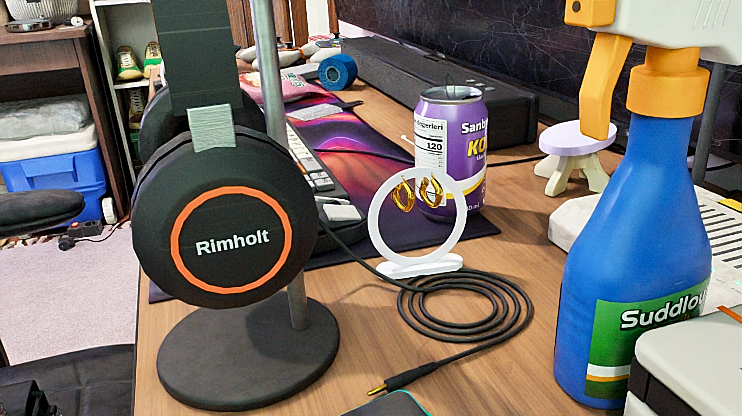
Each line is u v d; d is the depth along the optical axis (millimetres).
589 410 321
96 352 788
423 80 832
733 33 259
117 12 2552
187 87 232
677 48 252
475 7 857
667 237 283
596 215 296
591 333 300
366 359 369
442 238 506
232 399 331
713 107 481
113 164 2293
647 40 243
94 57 2327
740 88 475
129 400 690
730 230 425
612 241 285
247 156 246
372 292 440
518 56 776
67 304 1742
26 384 550
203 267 253
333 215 488
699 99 260
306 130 824
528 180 624
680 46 250
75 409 676
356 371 359
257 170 247
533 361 360
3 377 743
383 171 661
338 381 352
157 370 360
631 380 280
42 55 2008
